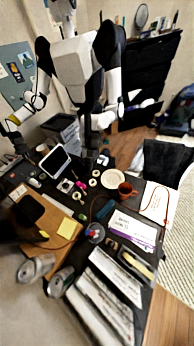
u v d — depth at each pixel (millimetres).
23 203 538
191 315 730
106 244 445
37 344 227
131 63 1286
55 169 705
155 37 1176
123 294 361
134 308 339
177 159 645
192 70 1614
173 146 640
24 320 251
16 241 249
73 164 634
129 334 273
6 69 811
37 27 882
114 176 666
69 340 270
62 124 1166
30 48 885
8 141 1005
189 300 767
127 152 1800
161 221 463
